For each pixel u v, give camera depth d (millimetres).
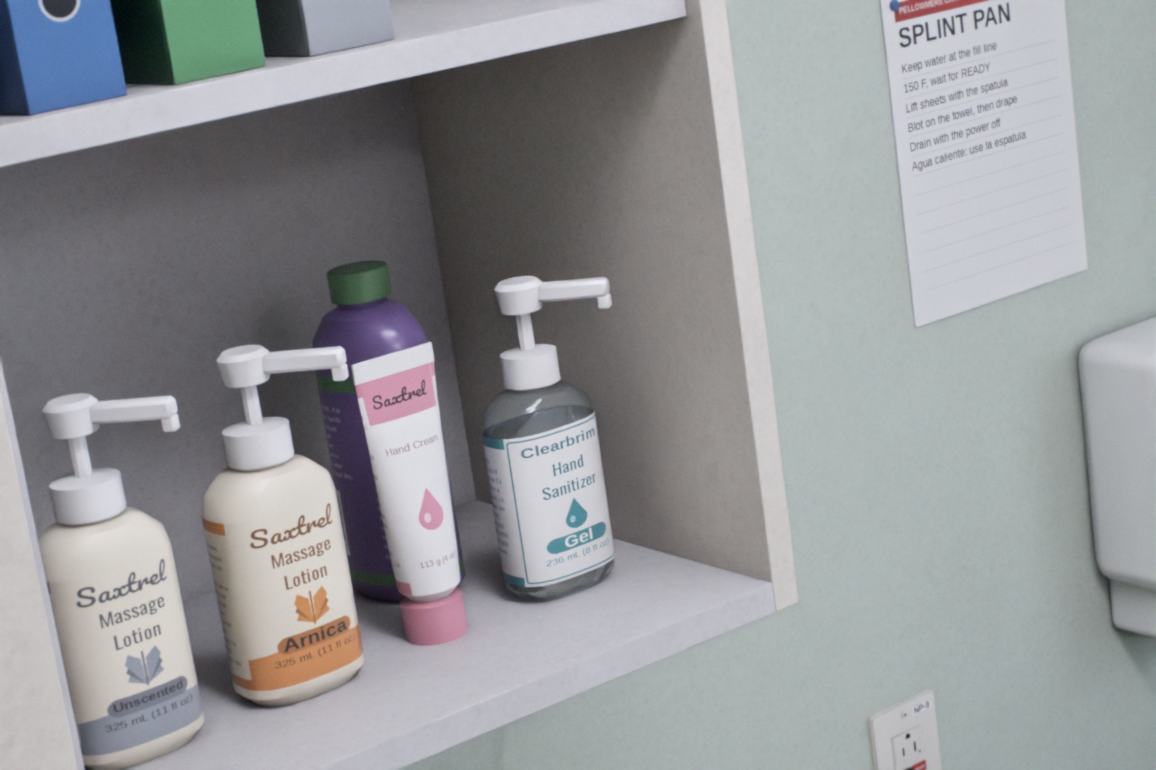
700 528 1364
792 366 1733
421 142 1503
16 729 1032
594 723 1658
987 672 1899
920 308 1803
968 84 1806
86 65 1066
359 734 1188
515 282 1319
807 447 1751
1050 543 1927
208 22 1101
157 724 1188
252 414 1226
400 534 1285
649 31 1283
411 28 1213
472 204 1473
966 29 1798
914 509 1827
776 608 1326
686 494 1367
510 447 1316
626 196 1339
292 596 1228
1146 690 2024
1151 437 1865
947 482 1846
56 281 1364
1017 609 1912
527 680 1228
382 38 1158
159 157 1395
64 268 1366
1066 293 1904
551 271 1421
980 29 1807
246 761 1174
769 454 1309
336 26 1142
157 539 1181
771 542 1317
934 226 1802
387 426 1276
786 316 1723
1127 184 1933
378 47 1140
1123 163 1927
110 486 1167
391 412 1277
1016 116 1842
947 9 1784
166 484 1422
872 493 1798
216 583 1236
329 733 1195
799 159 1713
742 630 1733
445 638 1300
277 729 1210
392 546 1291
